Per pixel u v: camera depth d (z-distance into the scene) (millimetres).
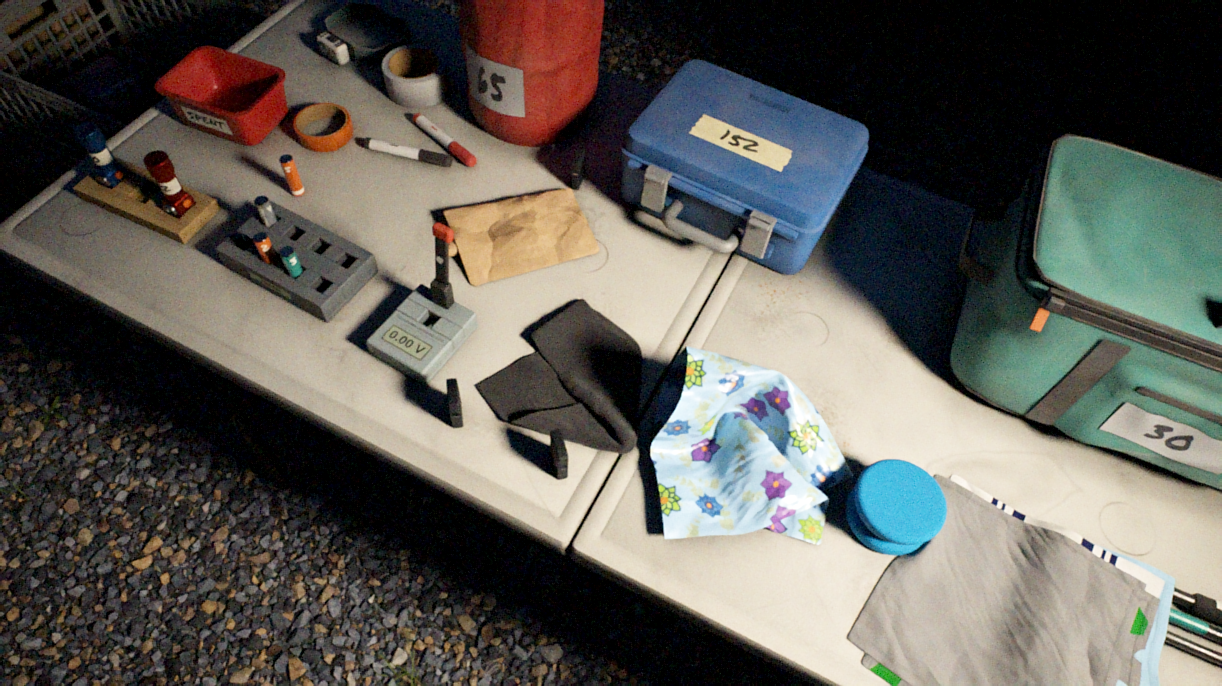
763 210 1016
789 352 1022
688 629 1550
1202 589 873
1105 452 964
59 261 1043
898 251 1130
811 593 849
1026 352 893
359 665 1487
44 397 1755
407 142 1200
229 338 989
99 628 1494
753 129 1066
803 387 994
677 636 1542
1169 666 824
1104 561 856
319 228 1049
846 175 1037
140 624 1498
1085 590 833
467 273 1057
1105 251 847
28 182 1912
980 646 821
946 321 1064
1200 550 899
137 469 1671
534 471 911
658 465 903
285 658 1479
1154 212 887
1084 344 851
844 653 816
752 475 883
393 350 956
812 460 898
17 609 1508
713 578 852
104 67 1702
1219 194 906
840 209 1170
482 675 1487
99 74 1690
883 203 1182
